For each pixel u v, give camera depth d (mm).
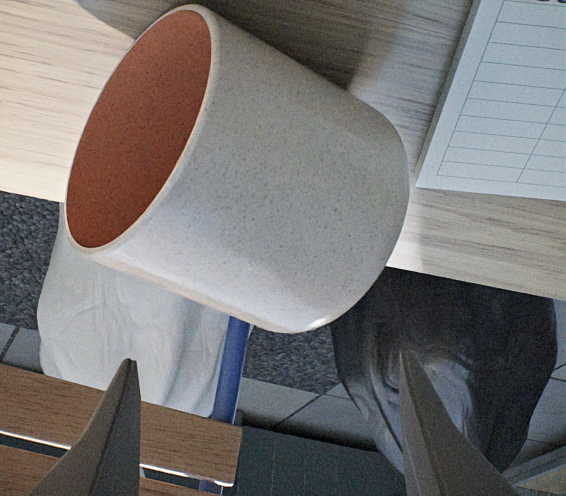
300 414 2758
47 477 184
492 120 328
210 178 260
